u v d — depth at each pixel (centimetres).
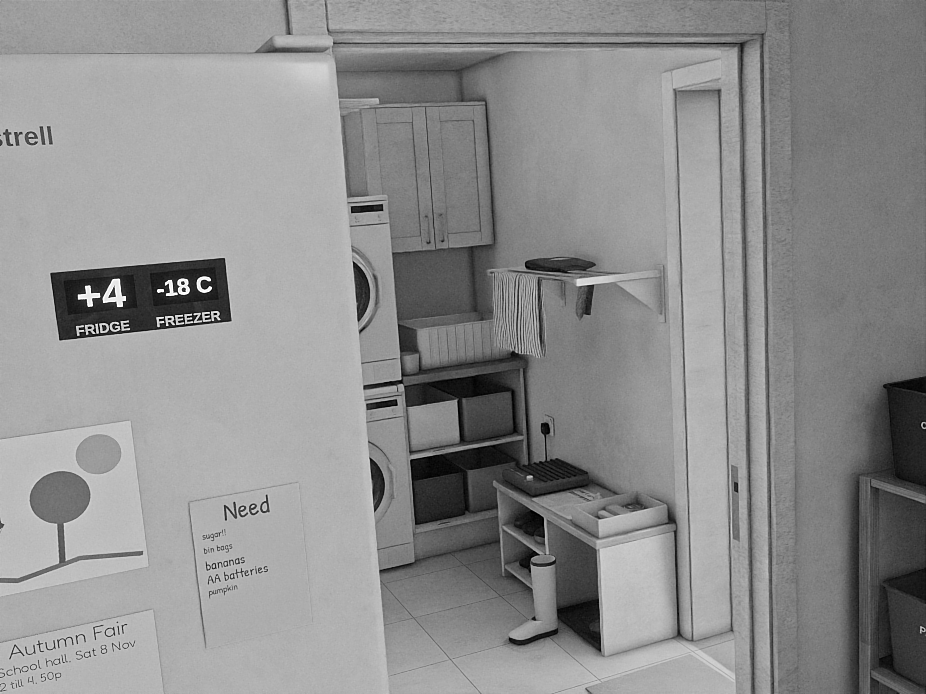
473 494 453.4
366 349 414.0
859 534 211.7
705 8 181.4
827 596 214.6
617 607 339.7
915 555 224.5
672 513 350.0
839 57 197.5
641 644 346.0
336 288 90.5
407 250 447.5
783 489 203.7
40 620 83.5
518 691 320.9
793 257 199.0
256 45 150.5
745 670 216.8
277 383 89.4
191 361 86.0
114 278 82.3
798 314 201.4
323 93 87.8
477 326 444.7
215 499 88.2
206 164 84.4
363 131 432.2
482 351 447.3
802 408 205.0
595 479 401.0
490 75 447.0
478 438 450.9
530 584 393.9
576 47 179.0
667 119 320.8
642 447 363.5
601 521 334.4
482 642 358.0
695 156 322.2
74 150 80.0
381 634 97.0
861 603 213.7
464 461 501.4
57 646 84.2
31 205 79.2
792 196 196.9
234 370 87.6
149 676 87.7
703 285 330.0
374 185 437.3
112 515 84.7
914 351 216.3
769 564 206.6
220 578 89.3
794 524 206.2
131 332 83.5
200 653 89.5
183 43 146.1
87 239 81.3
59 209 80.1
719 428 340.3
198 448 87.1
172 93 82.6
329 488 92.7
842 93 198.9
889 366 213.7
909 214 210.6
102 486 84.1
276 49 87.6
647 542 341.5
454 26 161.8
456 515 451.1
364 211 405.6
